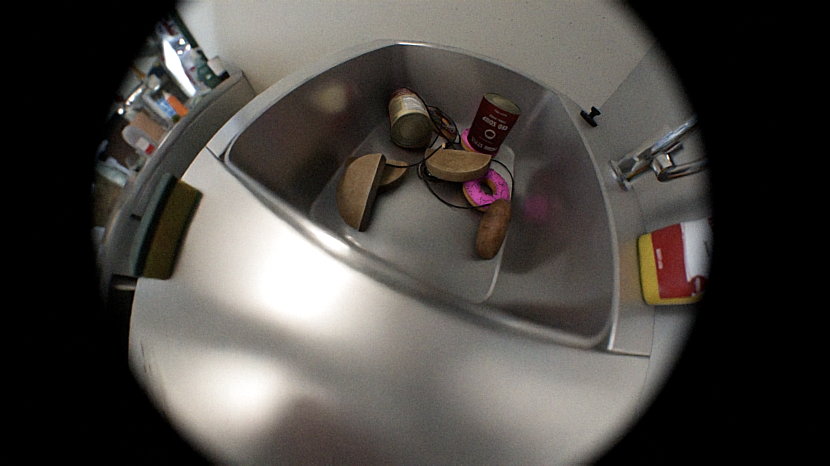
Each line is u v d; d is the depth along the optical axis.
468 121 0.354
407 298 0.052
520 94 0.221
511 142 0.334
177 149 0.304
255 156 0.132
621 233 0.059
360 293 0.052
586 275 0.075
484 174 0.257
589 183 0.096
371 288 0.053
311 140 0.208
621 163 0.075
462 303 0.052
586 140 0.108
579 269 0.085
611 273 0.052
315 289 0.052
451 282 0.230
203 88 0.420
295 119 0.161
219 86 0.371
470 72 0.237
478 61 0.207
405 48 0.238
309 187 0.253
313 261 0.056
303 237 0.060
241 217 0.063
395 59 0.261
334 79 0.177
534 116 0.237
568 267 0.099
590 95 0.143
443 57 0.231
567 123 0.140
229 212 0.064
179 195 0.052
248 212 0.064
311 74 0.147
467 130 0.321
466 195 0.271
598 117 0.152
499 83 0.227
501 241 0.208
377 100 0.308
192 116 0.313
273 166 0.165
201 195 0.071
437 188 0.295
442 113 0.336
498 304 0.176
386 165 0.280
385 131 0.360
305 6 0.173
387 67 0.263
